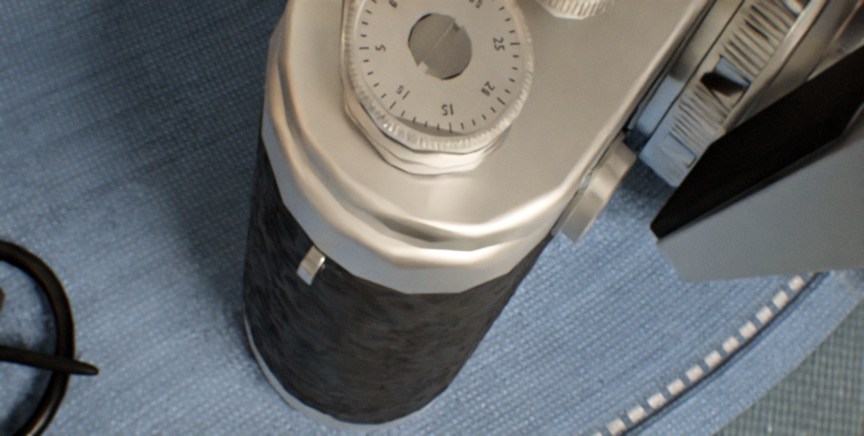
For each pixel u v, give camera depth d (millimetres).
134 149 182
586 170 124
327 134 119
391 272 122
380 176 119
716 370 186
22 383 168
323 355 149
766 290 192
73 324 167
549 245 188
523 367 181
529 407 179
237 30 192
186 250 178
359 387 155
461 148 115
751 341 189
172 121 185
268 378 172
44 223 176
